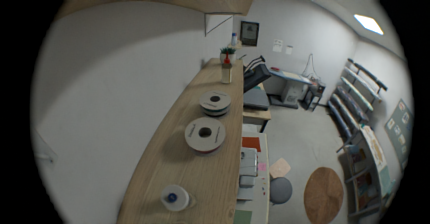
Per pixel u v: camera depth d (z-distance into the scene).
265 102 1.302
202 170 0.189
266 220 0.517
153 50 0.196
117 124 0.136
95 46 0.063
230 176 0.182
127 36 0.115
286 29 1.709
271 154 1.725
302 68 2.216
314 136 1.939
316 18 1.241
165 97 0.286
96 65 0.077
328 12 0.965
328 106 2.699
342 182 0.986
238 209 0.611
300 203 1.012
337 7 0.569
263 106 1.264
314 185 1.166
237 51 2.330
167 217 0.115
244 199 0.633
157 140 0.232
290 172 1.441
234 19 1.818
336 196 0.839
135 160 0.178
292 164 1.543
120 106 0.140
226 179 0.178
